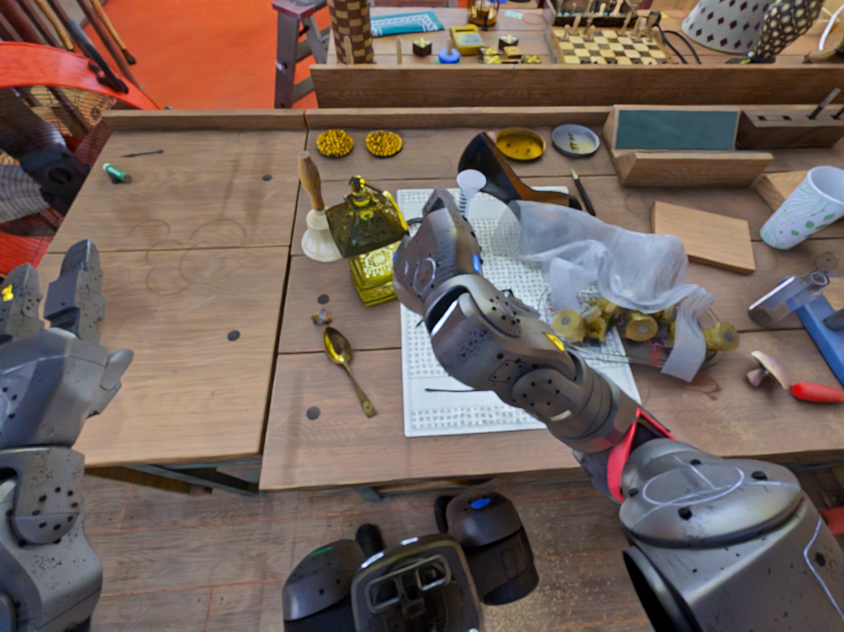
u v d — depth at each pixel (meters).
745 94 0.868
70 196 1.072
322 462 0.440
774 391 0.503
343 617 0.430
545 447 0.457
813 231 0.584
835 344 0.519
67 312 0.290
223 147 0.706
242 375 0.489
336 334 0.518
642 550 0.151
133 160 0.681
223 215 0.623
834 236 0.647
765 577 0.121
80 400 0.269
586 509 1.149
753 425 0.479
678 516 0.146
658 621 0.160
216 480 0.967
